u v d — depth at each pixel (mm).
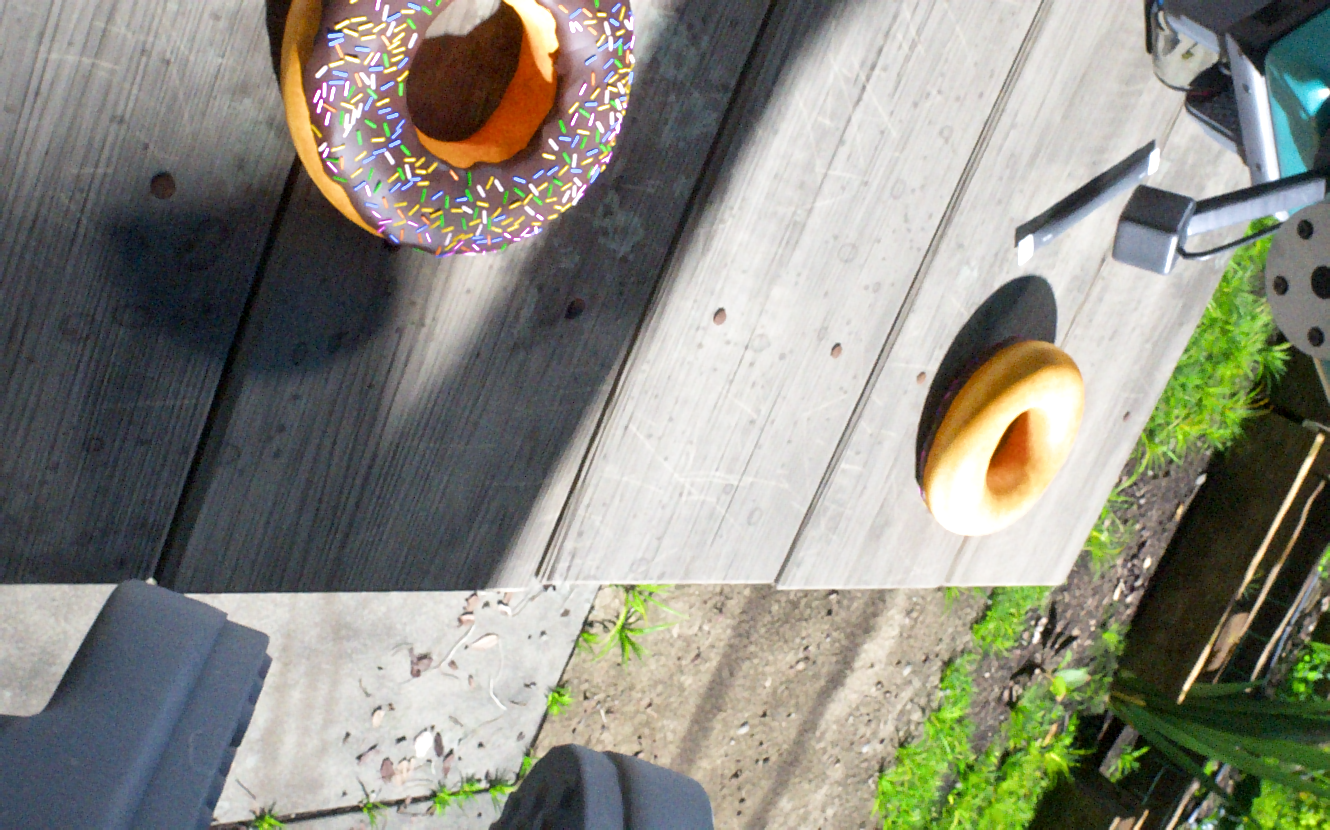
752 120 466
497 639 1717
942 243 577
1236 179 742
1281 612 3428
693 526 549
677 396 506
